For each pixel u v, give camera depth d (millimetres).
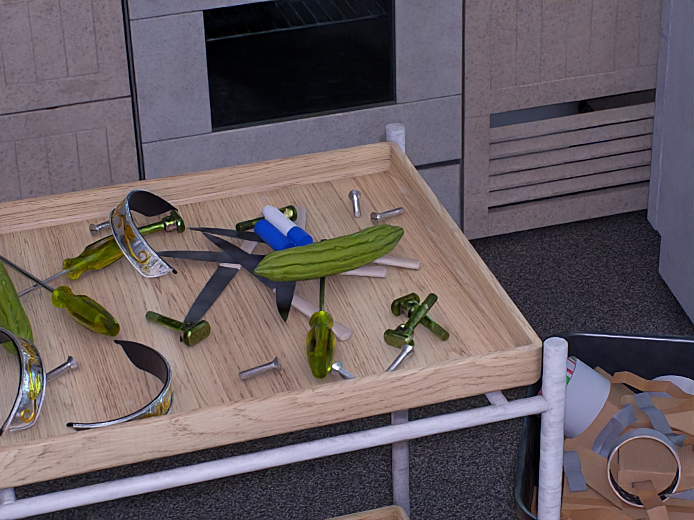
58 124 2918
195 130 2986
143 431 1472
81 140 2945
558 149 3261
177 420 1477
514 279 3178
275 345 1624
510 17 3072
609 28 3143
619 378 2058
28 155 2930
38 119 2903
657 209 3121
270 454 1505
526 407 1560
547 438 1584
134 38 2869
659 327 3024
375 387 1522
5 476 1454
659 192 3091
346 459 2718
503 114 3346
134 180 3012
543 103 3180
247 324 1658
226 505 2626
